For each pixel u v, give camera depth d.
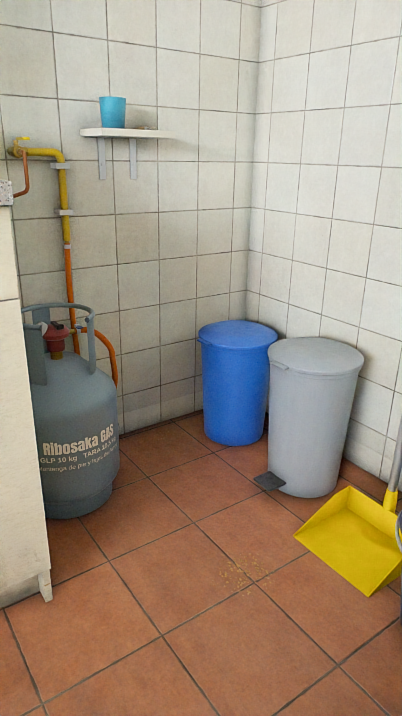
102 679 0.965
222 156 1.682
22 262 1.417
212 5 1.501
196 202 1.680
